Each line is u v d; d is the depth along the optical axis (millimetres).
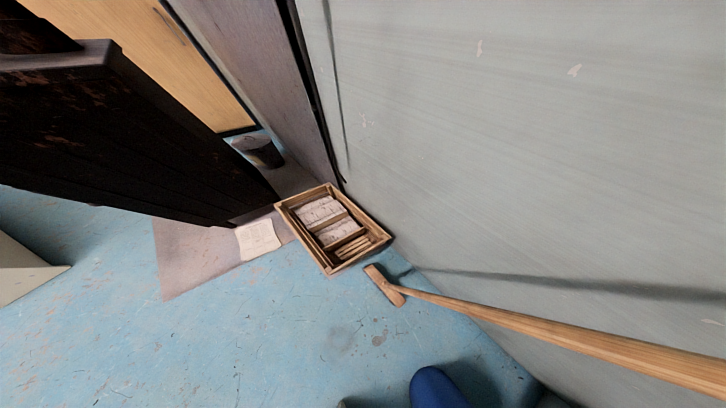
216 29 419
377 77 178
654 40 66
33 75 233
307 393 492
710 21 57
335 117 313
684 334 128
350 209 736
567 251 153
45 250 755
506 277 255
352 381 510
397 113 191
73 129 300
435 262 465
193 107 1107
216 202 626
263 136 990
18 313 603
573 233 138
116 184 407
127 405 471
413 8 115
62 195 370
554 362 335
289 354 546
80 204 928
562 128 101
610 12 68
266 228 841
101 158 352
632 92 76
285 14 218
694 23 59
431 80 139
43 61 252
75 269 705
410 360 543
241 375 513
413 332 590
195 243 787
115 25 735
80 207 914
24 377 502
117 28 743
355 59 183
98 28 721
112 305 624
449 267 409
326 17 173
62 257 736
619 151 91
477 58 108
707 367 66
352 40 169
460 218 239
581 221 128
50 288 657
